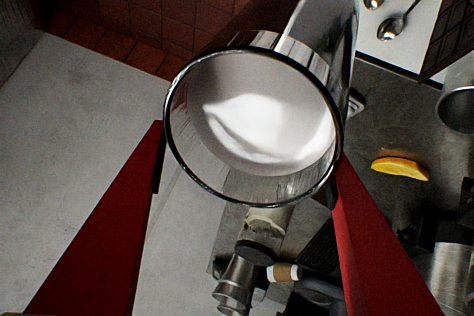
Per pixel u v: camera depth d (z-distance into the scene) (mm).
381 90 727
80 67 2248
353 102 752
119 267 133
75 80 2212
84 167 2025
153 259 1890
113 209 149
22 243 1847
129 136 2121
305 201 1105
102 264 133
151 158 169
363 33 652
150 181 160
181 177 2067
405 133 787
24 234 1864
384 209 1008
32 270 1808
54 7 2377
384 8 608
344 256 157
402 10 601
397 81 700
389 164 846
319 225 1181
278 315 1695
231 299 1446
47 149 2038
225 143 191
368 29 643
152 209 1983
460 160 793
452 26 448
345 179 174
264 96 175
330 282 1479
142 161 167
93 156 2053
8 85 2151
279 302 1859
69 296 124
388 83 710
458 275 857
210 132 189
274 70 169
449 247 894
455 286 848
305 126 178
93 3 2250
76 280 128
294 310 1669
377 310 134
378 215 163
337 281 1450
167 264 1889
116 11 2238
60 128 2091
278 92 173
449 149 781
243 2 1917
